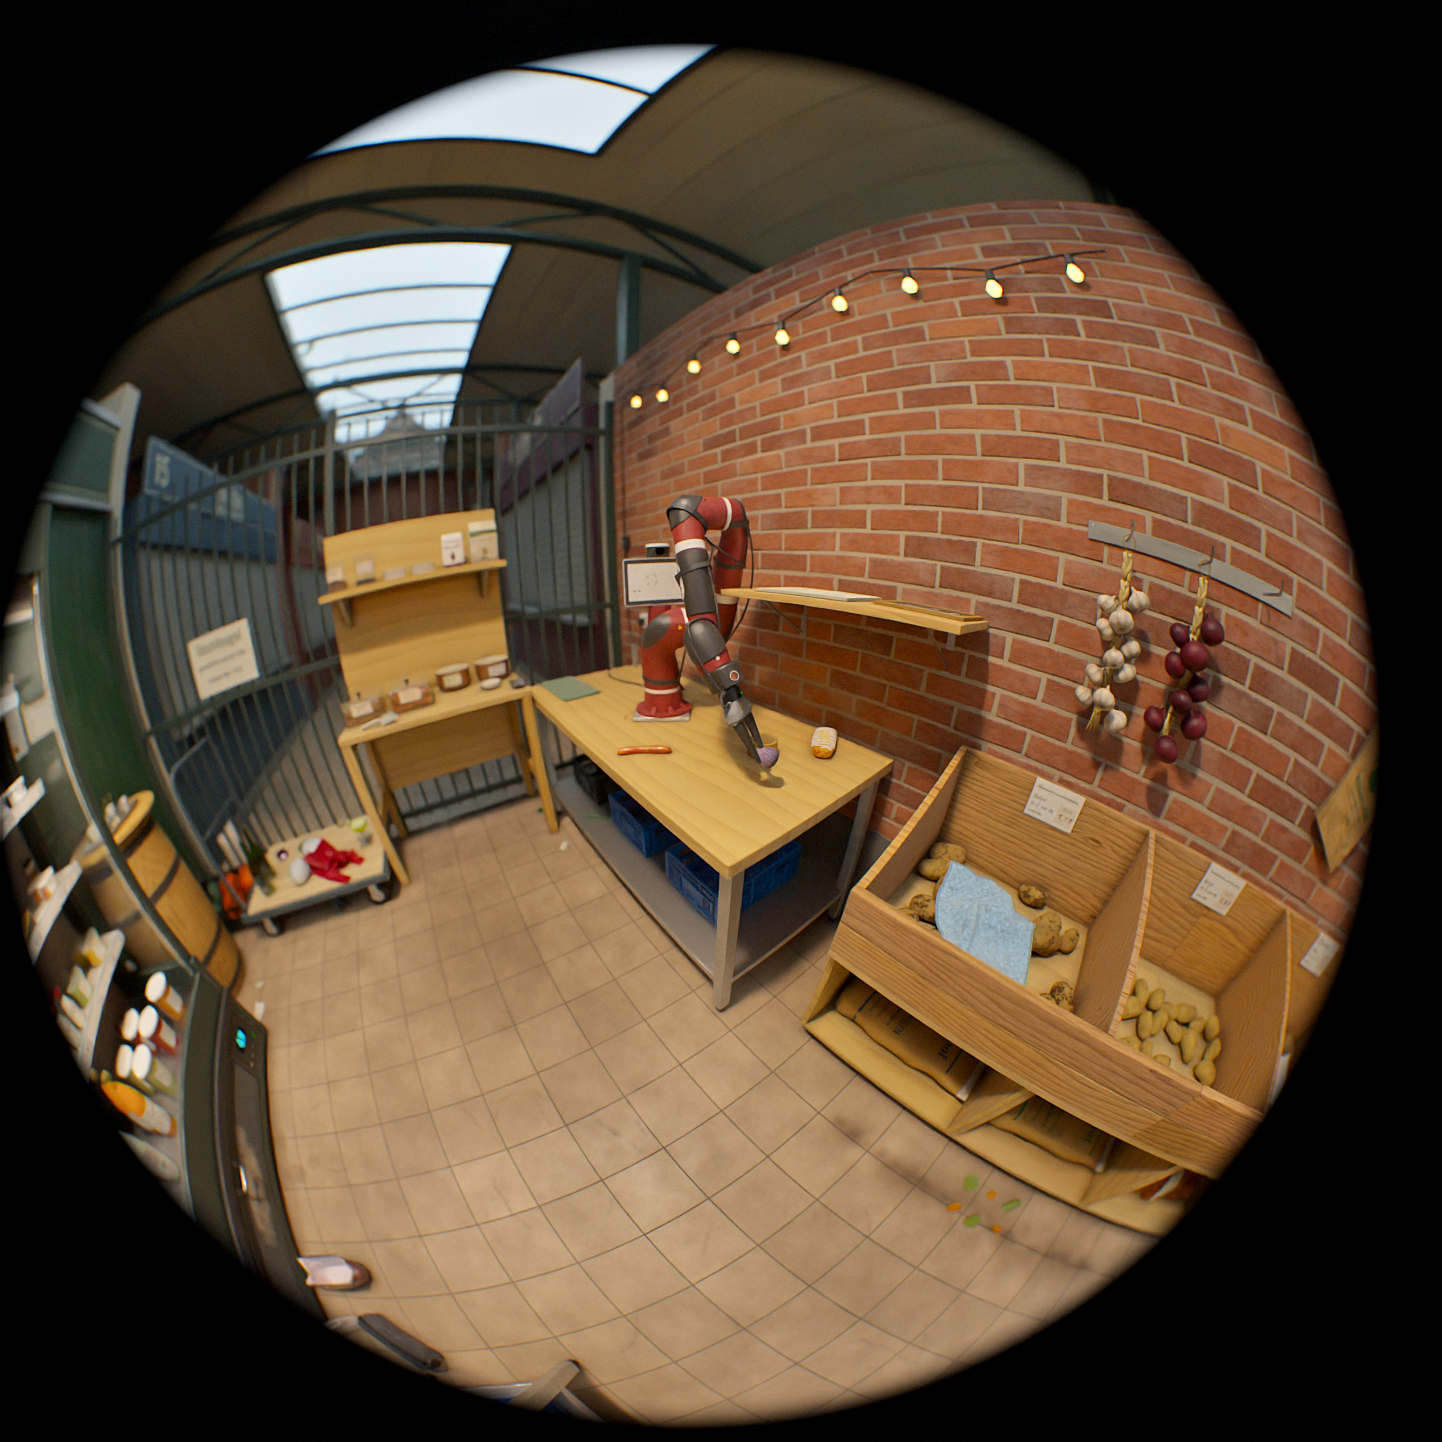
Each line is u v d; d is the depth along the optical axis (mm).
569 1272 278
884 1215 387
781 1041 979
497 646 1932
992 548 710
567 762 2471
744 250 1458
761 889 1303
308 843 1279
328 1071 620
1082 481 449
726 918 868
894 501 879
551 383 3867
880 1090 763
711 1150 663
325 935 1150
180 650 1080
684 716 1420
